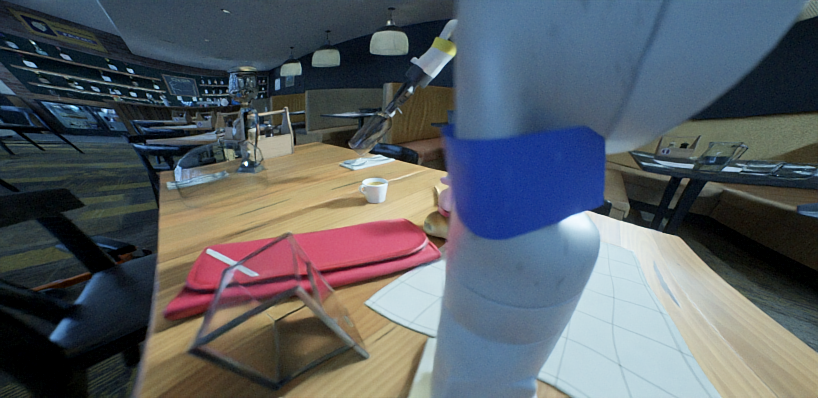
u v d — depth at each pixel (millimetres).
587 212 653
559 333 122
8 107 3897
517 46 72
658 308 303
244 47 5213
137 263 721
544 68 75
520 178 88
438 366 168
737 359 254
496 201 90
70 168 3217
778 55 2110
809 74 2073
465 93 94
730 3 61
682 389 217
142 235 1625
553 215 96
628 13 63
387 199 696
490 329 118
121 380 803
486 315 118
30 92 6089
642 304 309
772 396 230
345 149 1283
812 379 252
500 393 135
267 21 3641
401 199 701
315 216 579
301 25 4077
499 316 113
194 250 391
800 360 268
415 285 381
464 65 91
